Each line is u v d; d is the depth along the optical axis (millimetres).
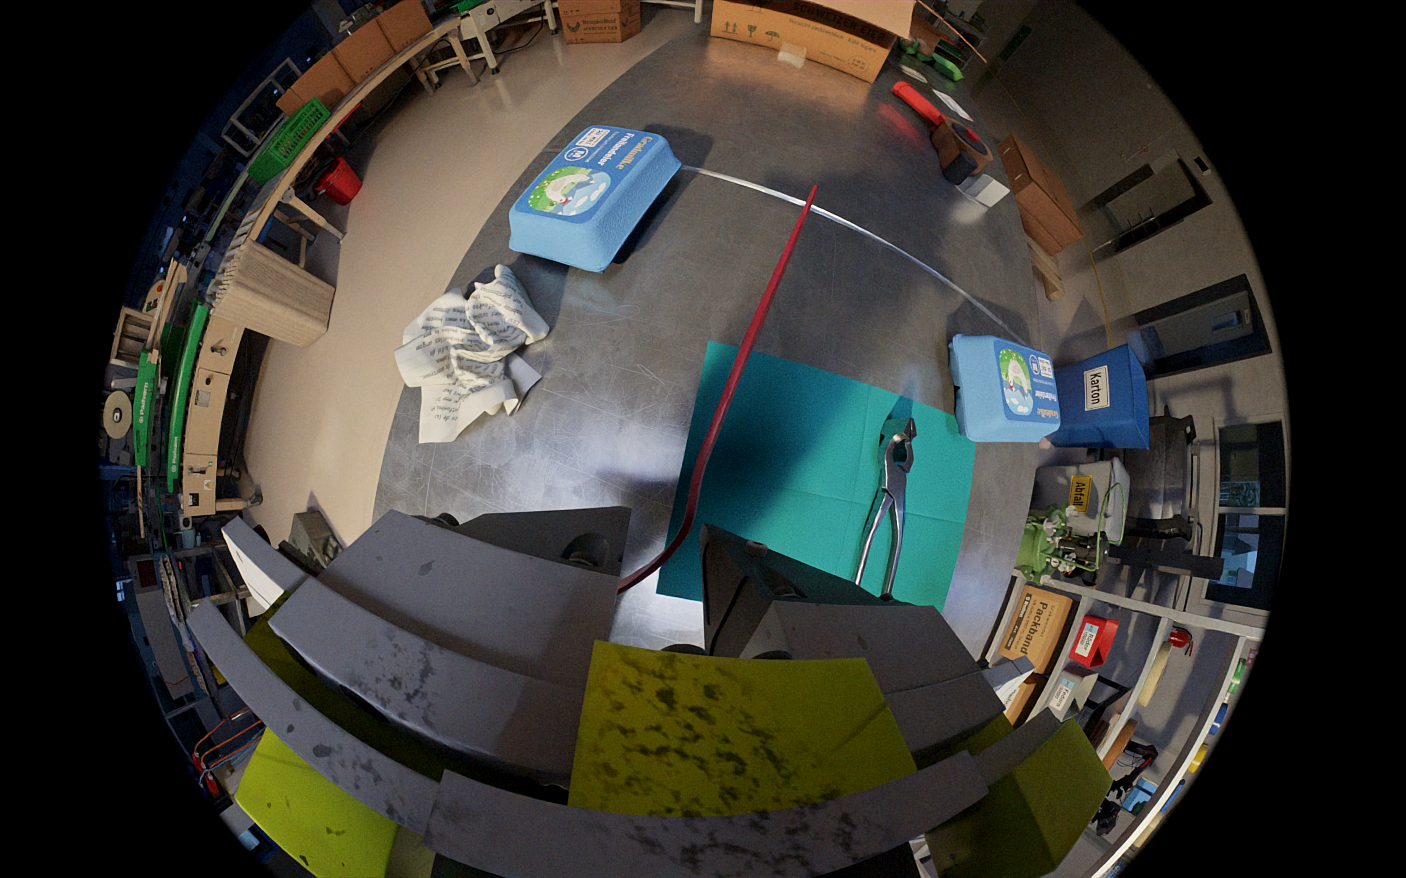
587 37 1085
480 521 57
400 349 188
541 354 258
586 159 197
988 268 293
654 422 261
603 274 264
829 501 266
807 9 187
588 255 218
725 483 262
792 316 271
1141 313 1284
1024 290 297
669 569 257
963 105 332
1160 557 482
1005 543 277
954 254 289
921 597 268
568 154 196
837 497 266
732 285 269
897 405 273
